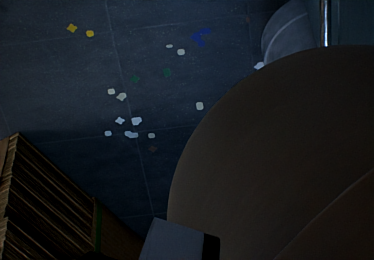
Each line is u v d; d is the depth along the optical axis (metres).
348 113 0.102
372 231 0.065
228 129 0.128
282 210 0.093
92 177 1.520
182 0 1.264
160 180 1.532
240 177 0.110
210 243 0.075
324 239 0.069
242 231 0.099
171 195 0.145
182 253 0.072
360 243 0.065
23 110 1.403
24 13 1.270
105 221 1.543
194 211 0.121
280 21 1.256
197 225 0.116
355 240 0.066
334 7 0.838
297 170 0.098
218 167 0.120
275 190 0.098
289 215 0.090
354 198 0.070
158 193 1.555
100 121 1.427
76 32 1.298
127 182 1.532
